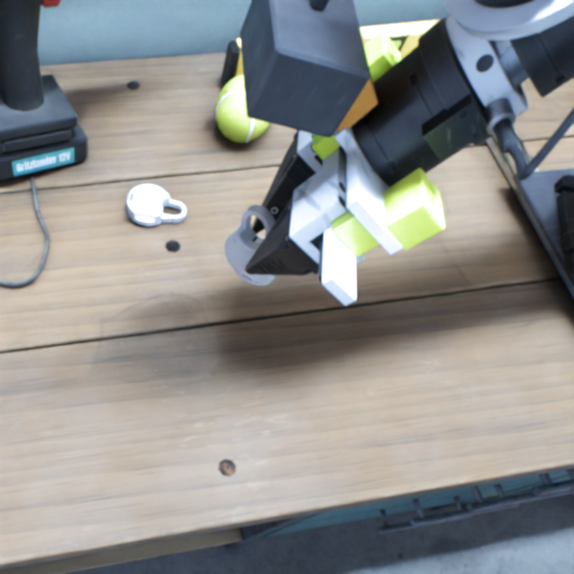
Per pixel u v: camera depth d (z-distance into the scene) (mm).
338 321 494
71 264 504
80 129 526
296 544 1302
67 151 526
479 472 444
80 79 601
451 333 495
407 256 528
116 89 598
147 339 477
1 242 510
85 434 440
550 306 513
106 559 1085
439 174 572
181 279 504
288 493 429
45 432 439
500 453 452
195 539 1109
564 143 600
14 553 401
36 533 408
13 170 517
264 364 473
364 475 438
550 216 522
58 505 417
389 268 521
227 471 433
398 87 241
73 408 448
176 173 555
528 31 184
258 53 223
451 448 451
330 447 446
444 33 224
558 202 526
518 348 493
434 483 439
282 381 468
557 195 533
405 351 485
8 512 413
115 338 482
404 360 482
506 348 492
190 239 523
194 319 488
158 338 478
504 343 494
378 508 907
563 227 511
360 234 253
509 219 553
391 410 462
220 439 444
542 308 511
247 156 568
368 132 254
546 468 450
